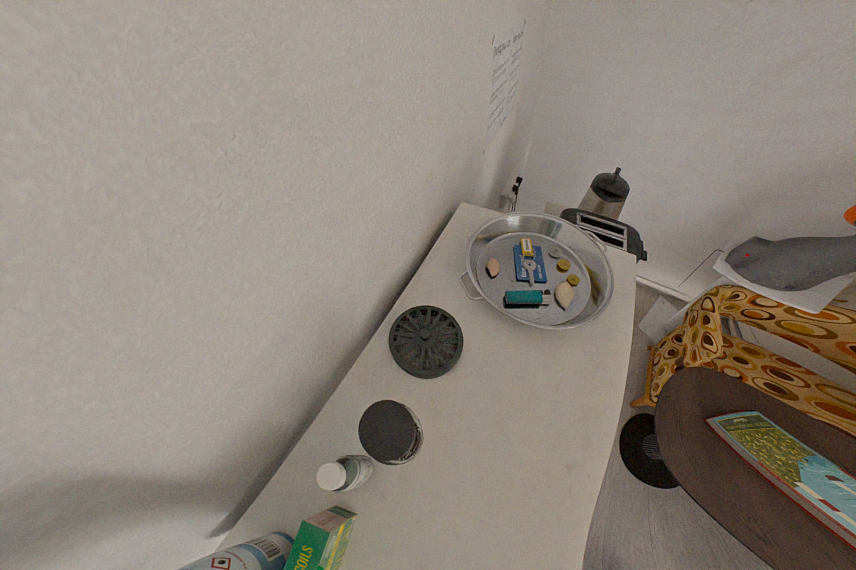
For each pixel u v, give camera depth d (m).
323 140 0.235
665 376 1.078
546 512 0.240
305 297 0.291
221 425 0.242
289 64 0.180
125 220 0.130
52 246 0.101
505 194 1.269
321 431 0.356
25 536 0.121
